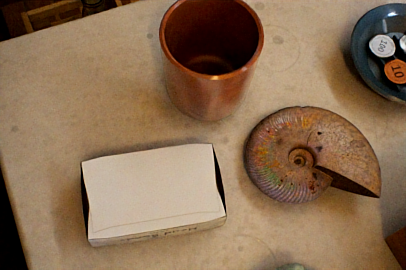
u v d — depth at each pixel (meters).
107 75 0.417
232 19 0.369
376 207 0.383
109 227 0.341
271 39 0.439
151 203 0.349
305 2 0.457
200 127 0.402
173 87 0.360
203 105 0.361
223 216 0.349
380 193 0.366
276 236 0.370
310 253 0.366
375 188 0.364
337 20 0.451
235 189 0.383
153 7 0.446
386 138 0.406
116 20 0.439
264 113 0.410
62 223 0.366
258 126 0.394
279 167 0.371
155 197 0.351
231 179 0.386
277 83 0.422
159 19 0.442
